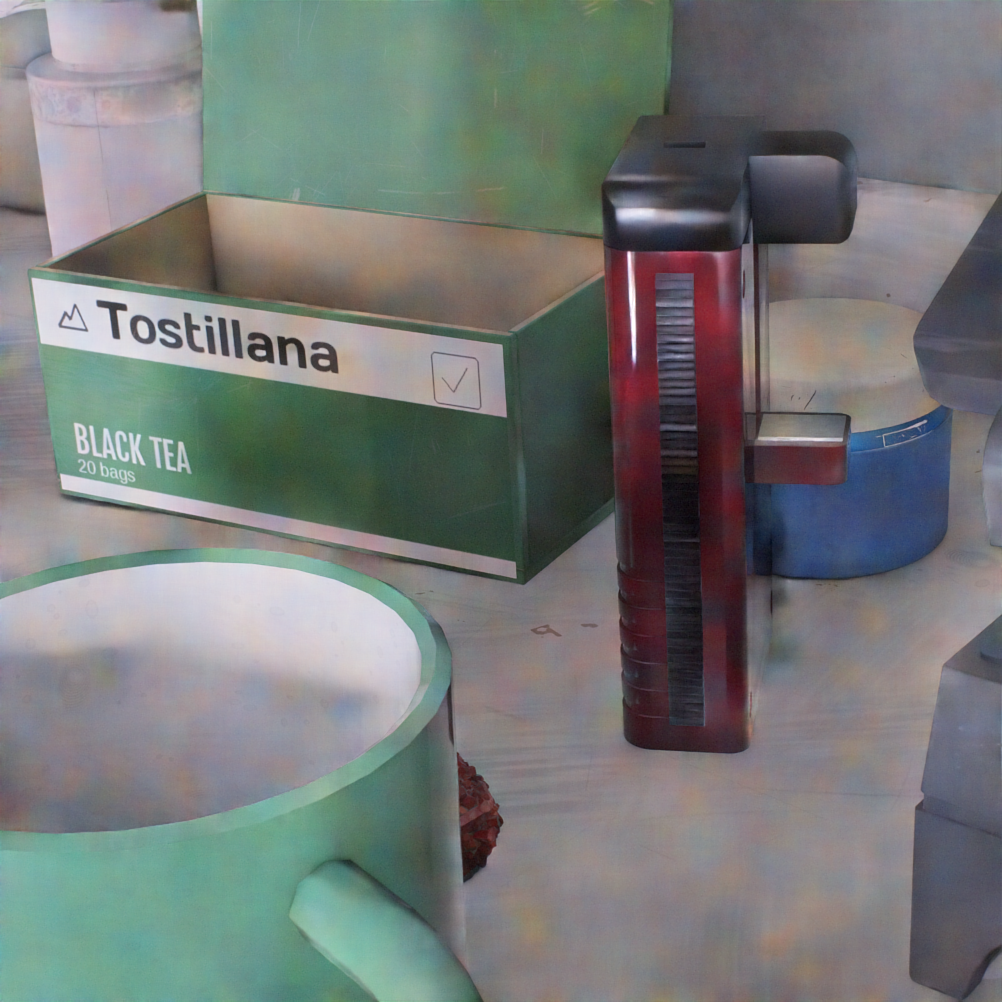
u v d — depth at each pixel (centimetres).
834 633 50.3
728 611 44.5
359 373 53.3
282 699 34.2
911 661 48.9
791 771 45.1
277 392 54.8
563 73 56.9
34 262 78.8
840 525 52.0
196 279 63.2
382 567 54.7
